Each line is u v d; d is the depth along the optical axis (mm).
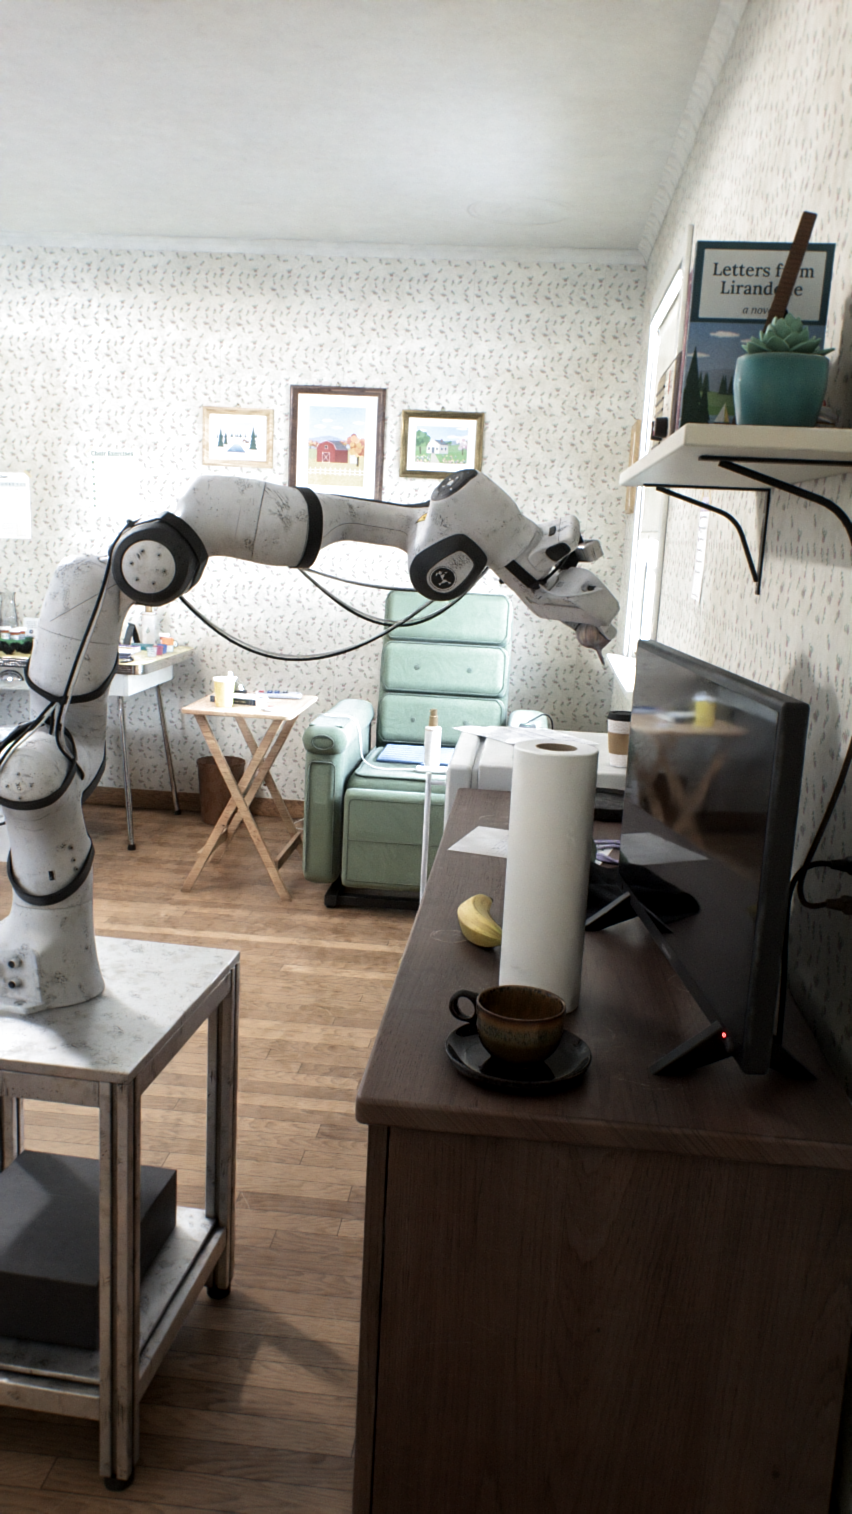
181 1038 1661
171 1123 2552
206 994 1750
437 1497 1117
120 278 4854
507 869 1237
